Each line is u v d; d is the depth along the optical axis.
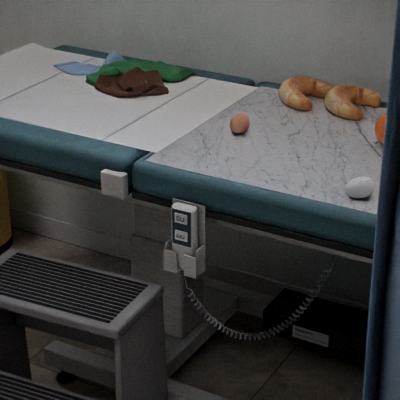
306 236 2.037
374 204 1.995
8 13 3.135
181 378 2.675
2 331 2.495
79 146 2.275
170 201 2.183
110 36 2.971
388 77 2.578
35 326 2.514
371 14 2.539
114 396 2.607
